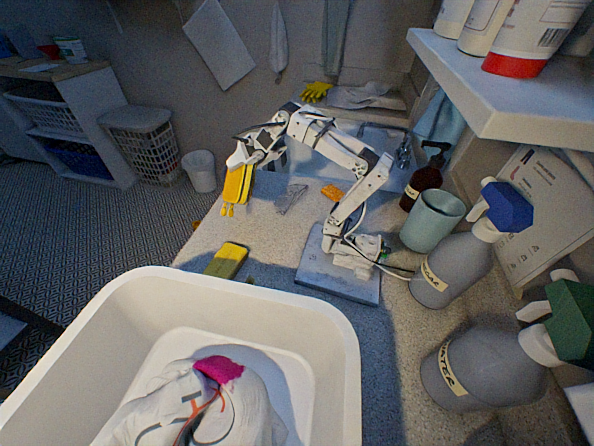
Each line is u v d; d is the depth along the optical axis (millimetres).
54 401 249
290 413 331
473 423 332
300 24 1317
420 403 346
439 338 412
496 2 226
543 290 328
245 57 1500
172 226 1794
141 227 1777
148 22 1491
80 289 1410
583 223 292
